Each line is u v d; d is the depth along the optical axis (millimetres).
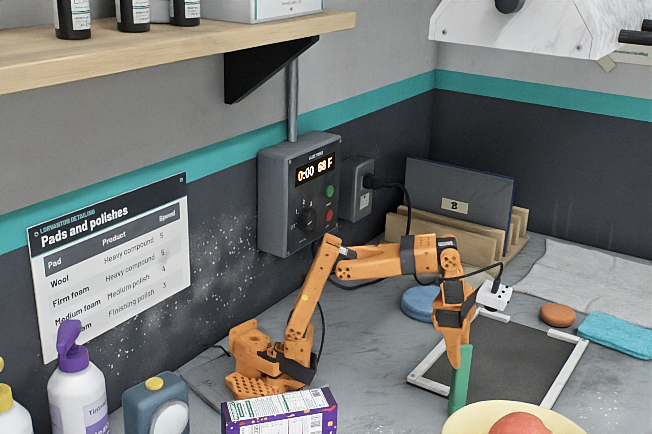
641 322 1304
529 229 1699
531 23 822
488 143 1689
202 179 1076
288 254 1212
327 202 1285
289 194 1174
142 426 746
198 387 1065
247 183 1174
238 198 1162
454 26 871
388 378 1123
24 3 765
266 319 1274
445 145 1748
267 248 1222
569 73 1545
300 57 1219
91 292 936
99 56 651
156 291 1042
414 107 1647
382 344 1213
